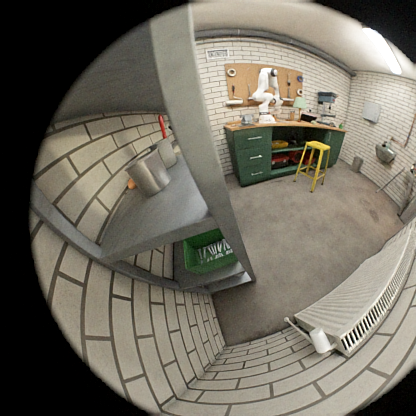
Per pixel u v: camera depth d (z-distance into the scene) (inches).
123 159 10.57
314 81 37.72
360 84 26.64
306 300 27.89
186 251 16.94
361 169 73.99
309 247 39.56
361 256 32.89
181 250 21.96
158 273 14.44
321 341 6.39
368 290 10.40
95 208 5.51
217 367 9.41
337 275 30.90
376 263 16.90
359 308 8.36
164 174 9.40
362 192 57.55
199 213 6.81
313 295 28.48
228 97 41.46
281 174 70.33
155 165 7.98
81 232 3.22
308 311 19.68
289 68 30.82
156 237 5.94
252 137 45.19
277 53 22.08
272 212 52.41
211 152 3.84
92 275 3.28
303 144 64.82
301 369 5.52
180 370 4.82
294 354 9.69
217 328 22.82
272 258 38.59
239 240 9.57
